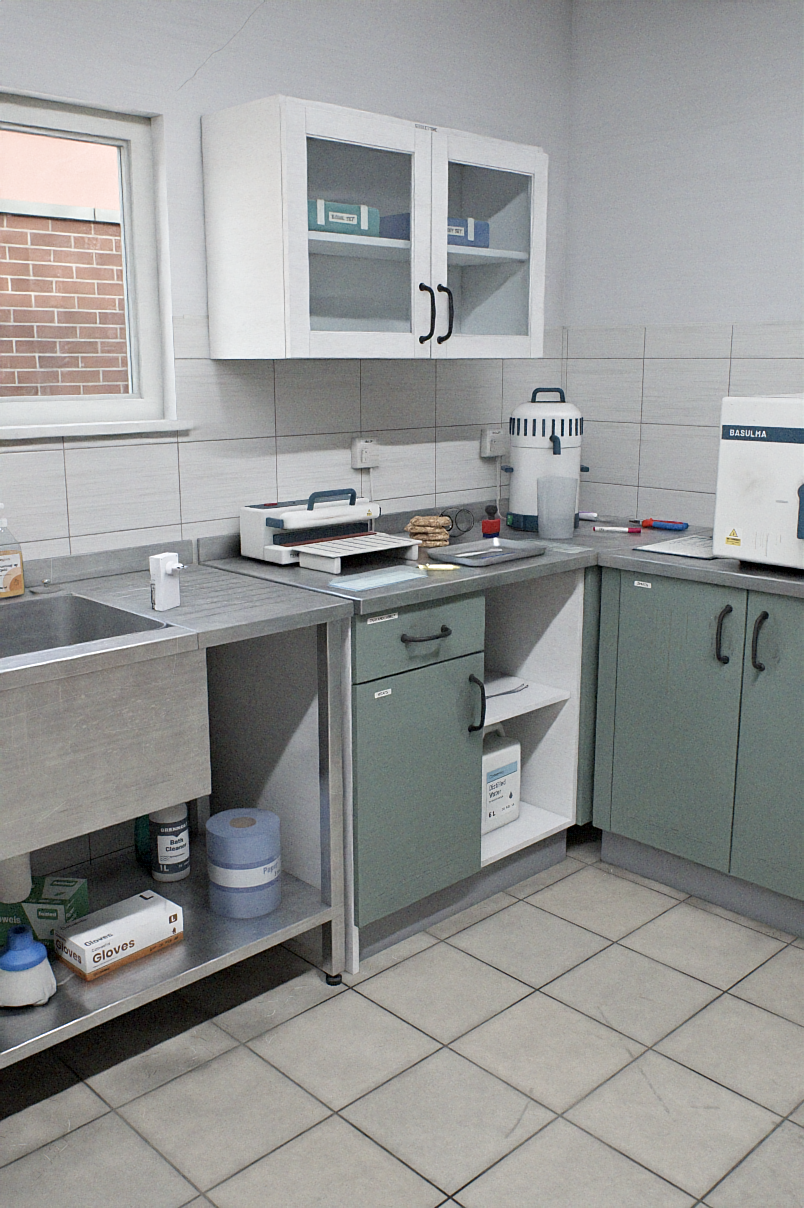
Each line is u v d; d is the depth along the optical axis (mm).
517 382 3522
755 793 2691
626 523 3412
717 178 3169
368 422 3107
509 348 2989
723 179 3157
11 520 2424
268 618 2172
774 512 2563
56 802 1916
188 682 2070
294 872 2667
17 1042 1975
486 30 3193
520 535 3182
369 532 2915
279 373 2867
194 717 2092
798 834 2624
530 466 3208
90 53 2388
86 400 2574
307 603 2298
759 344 3152
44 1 2303
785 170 3023
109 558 2586
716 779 2766
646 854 3021
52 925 2274
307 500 2887
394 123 2615
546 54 3384
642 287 3400
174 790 2085
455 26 3108
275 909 2451
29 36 2292
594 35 3391
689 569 2710
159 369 2684
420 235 2700
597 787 3049
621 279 3450
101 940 2186
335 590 2427
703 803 2804
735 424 2601
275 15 2695
